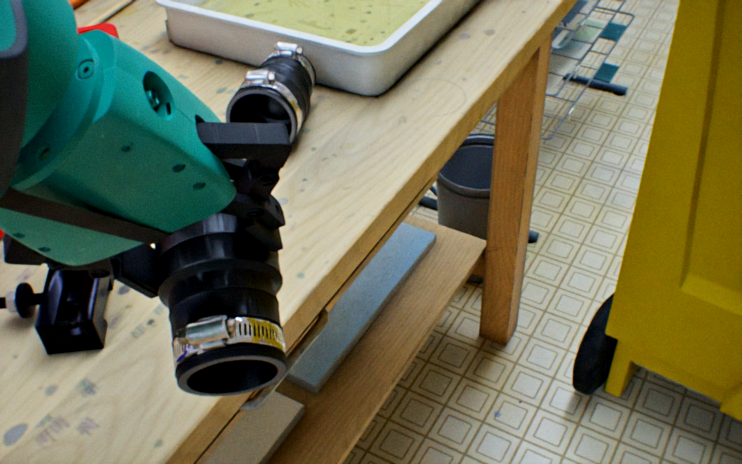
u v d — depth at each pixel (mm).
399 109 815
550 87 1759
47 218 316
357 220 687
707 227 1068
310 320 642
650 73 2282
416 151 758
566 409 1430
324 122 803
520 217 1320
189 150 328
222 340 389
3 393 563
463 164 1666
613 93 2209
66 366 579
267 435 1141
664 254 1116
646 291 1179
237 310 404
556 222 1813
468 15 965
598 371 1347
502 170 1278
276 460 1132
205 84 872
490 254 1410
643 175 1060
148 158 316
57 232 345
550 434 1392
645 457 1346
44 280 650
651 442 1367
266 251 431
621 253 1726
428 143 767
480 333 1561
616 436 1381
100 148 300
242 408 641
